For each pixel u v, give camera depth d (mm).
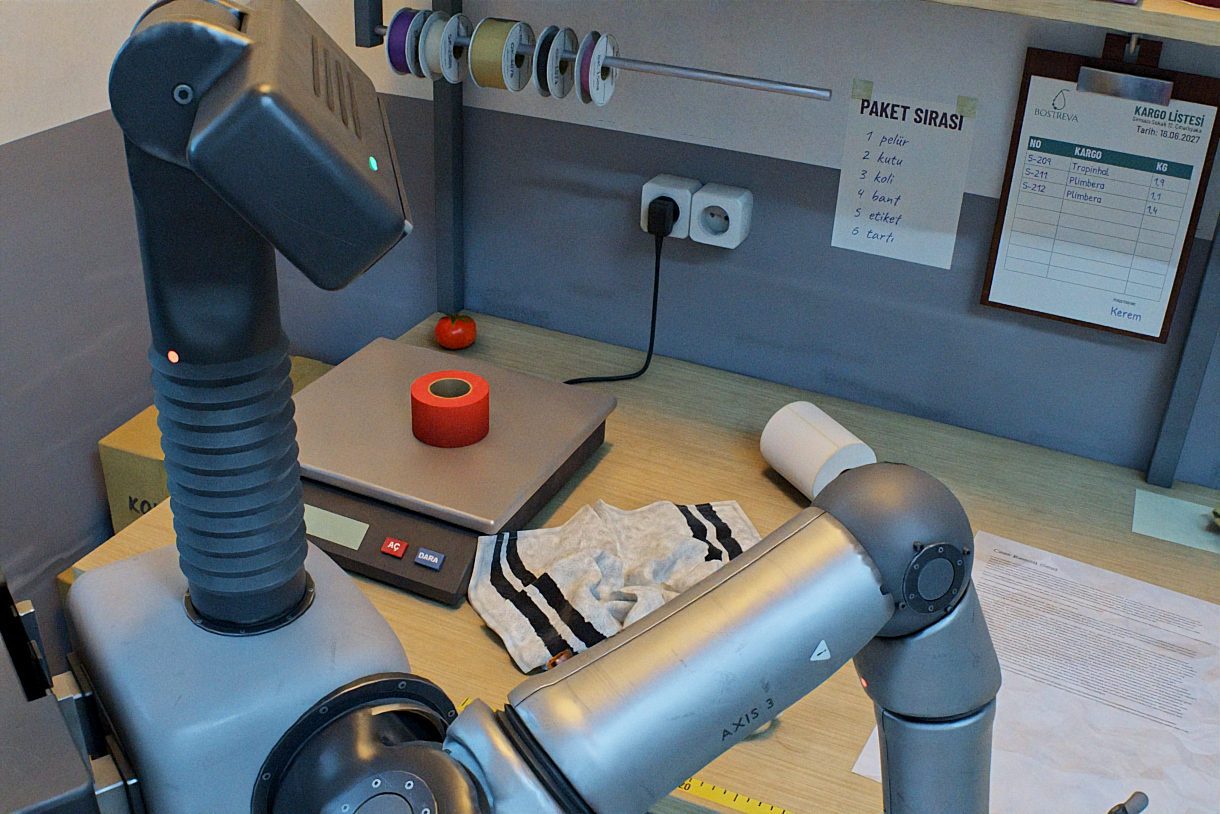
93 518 1735
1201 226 1308
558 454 1284
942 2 1045
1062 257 1365
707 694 562
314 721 587
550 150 1618
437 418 1268
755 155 1500
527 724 554
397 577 1170
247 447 563
